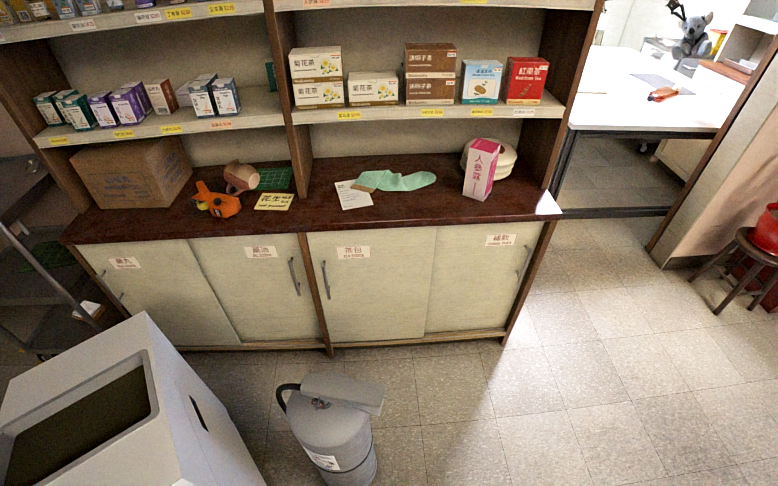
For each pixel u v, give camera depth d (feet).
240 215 3.565
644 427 4.324
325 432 2.614
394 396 4.809
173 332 4.698
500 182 3.916
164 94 3.084
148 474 1.699
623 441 4.217
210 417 3.260
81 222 3.548
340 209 3.600
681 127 5.244
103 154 3.301
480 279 4.355
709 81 7.154
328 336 4.877
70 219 4.769
